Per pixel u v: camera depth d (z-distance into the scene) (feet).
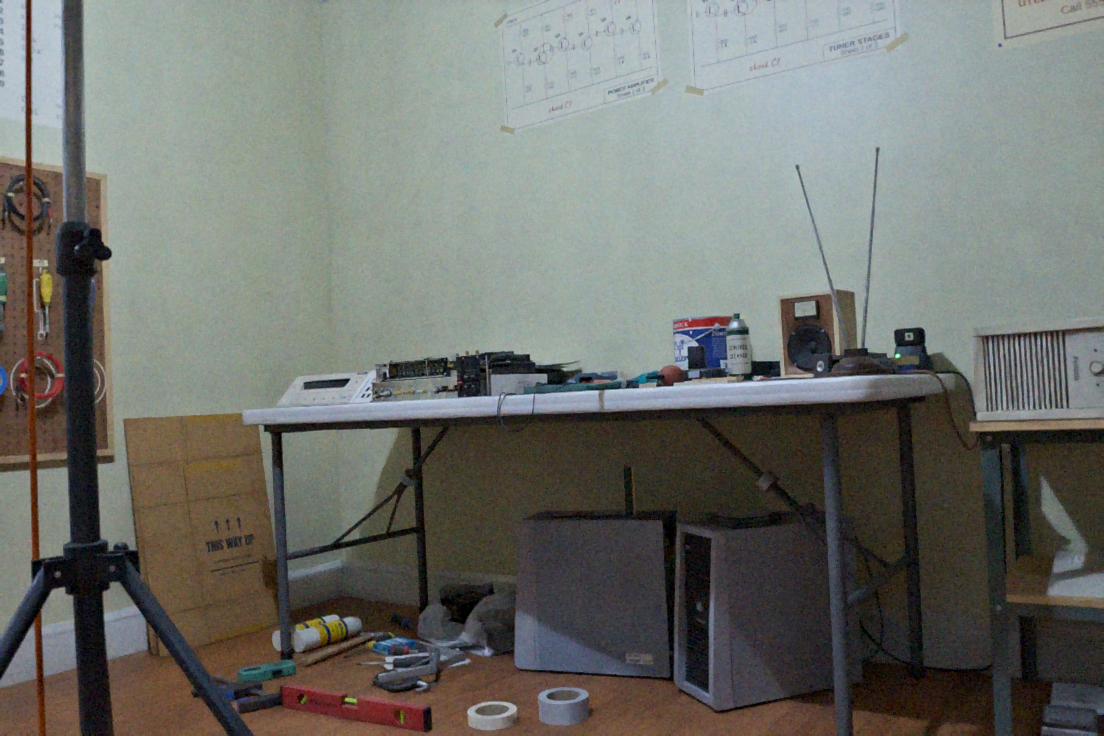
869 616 7.532
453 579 10.216
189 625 9.031
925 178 7.312
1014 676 6.878
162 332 9.478
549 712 6.463
